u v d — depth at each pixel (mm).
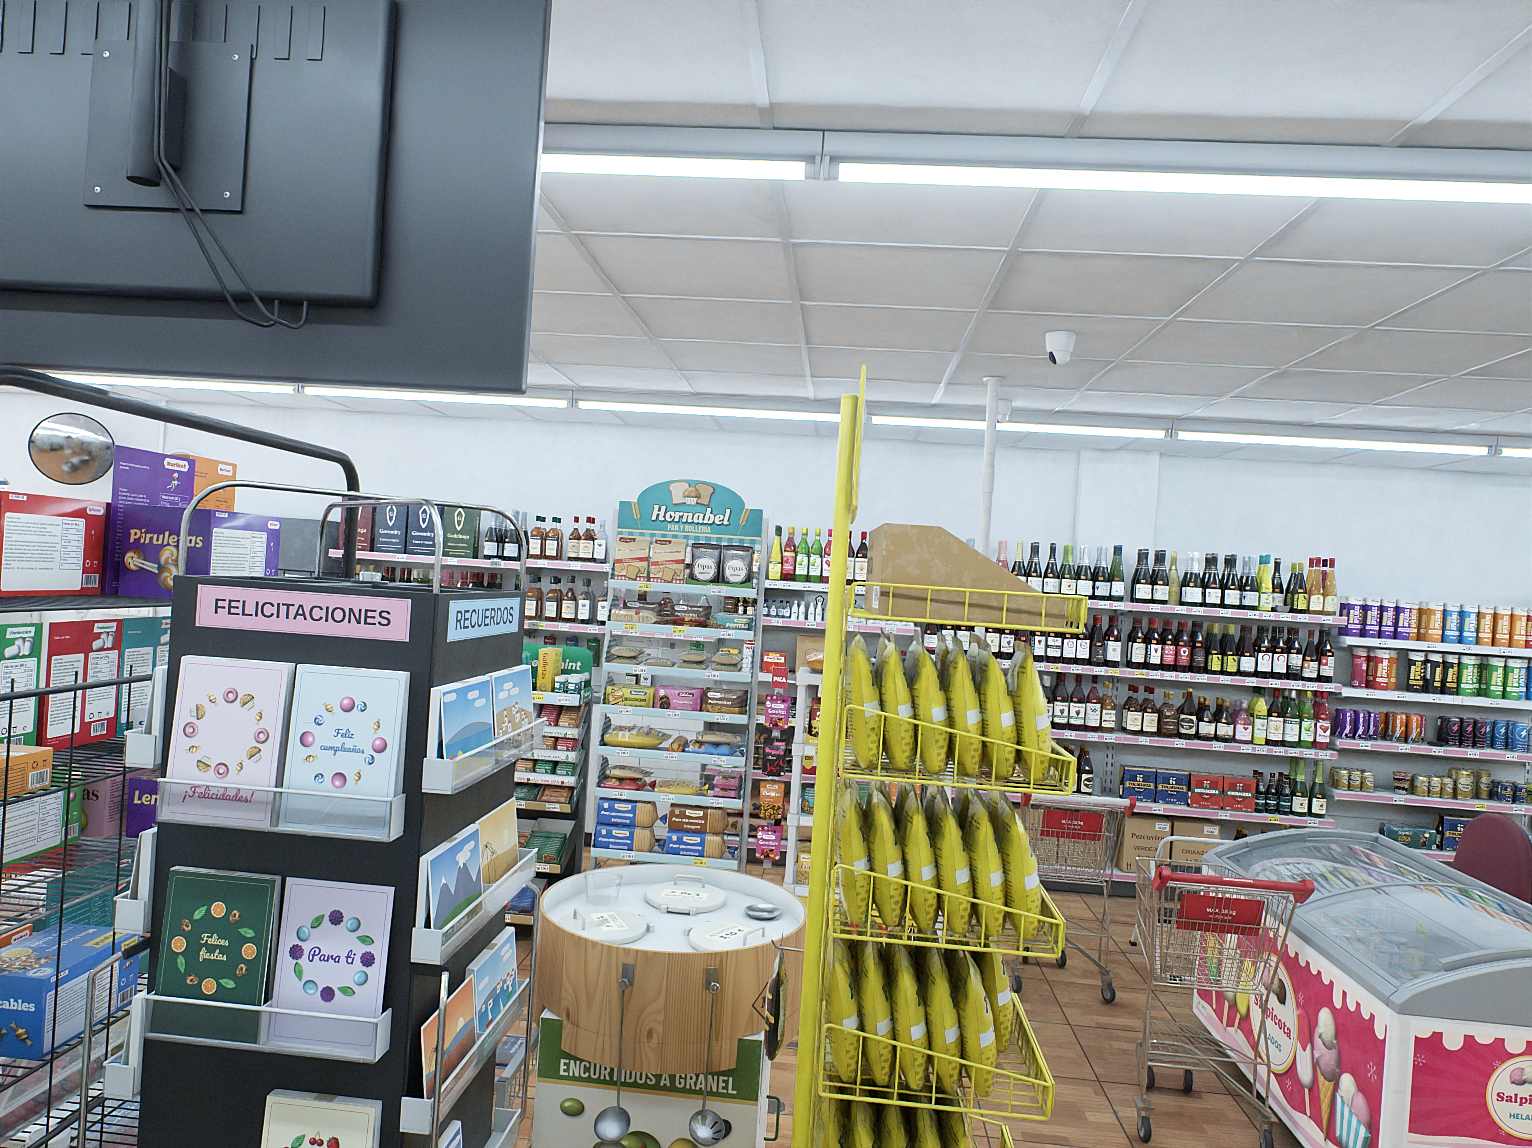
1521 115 1790
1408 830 5628
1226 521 6087
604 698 4448
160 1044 1098
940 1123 1636
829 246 2733
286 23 1317
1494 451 4820
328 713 1065
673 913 2341
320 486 6561
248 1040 1059
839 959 1493
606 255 2946
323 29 1314
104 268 1340
